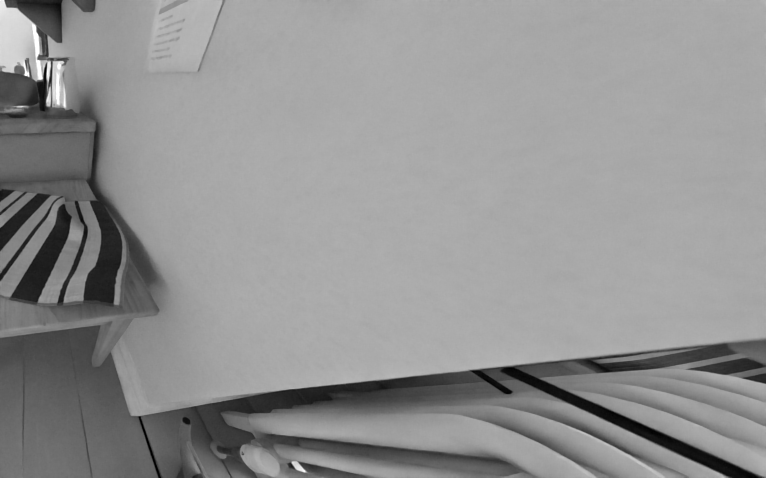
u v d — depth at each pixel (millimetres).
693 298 65
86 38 637
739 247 60
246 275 214
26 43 3395
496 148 90
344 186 136
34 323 279
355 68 125
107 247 402
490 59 89
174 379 388
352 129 130
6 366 746
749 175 58
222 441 591
